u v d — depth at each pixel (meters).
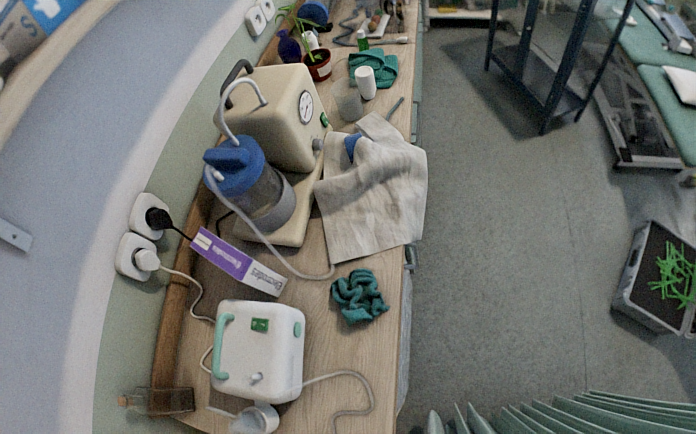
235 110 0.486
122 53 0.360
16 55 0.137
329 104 0.794
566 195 1.586
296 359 0.441
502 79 2.067
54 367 0.202
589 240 1.447
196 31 0.551
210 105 0.646
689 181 1.535
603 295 1.298
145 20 0.395
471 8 2.291
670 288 1.126
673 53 1.312
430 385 1.172
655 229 1.284
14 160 0.181
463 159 1.739
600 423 0.604
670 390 0.996
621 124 1.706
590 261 1.391
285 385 0.389
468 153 1.758
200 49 0.578
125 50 0.365
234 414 0.427
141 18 0.383
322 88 0.830
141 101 0.428
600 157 1.698
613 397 0.778
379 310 0.519
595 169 1.657
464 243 1.493
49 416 0.158
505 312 1.311
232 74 0.479
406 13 1.018
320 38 0.972
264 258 0.587
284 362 0.403
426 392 1.157
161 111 0.485
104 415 0.262
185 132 0.566
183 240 0.550
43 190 0.234
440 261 1.455
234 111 0.485
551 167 1.681
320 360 0.485
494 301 1.341
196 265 0.582
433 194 1.638
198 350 0.488
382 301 0.515
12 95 0.094
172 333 0.479
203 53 0.591
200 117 0.613
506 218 1.544
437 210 1.590
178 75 0.521
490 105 1.941
